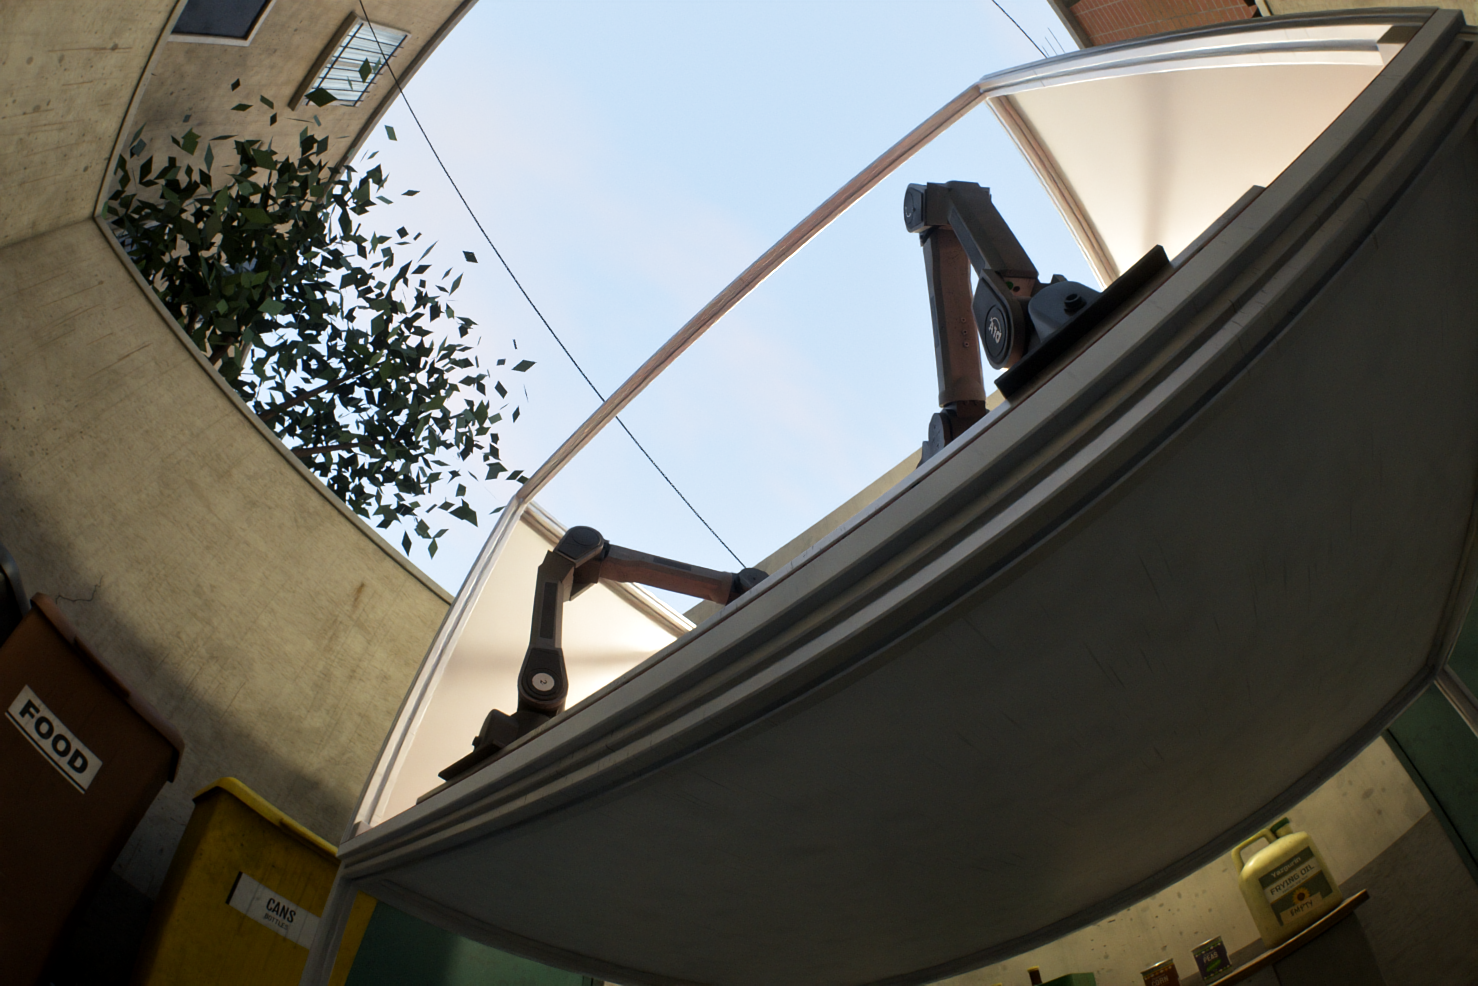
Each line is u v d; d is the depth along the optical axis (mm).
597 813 425
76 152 1009
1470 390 261
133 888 576
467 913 635
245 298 2525
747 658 319
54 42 564
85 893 326
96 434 1170
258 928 603
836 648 278
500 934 655
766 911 567
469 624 1132
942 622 274
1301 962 439
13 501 758
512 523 1401
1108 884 680
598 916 587
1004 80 922
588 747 364
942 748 388
